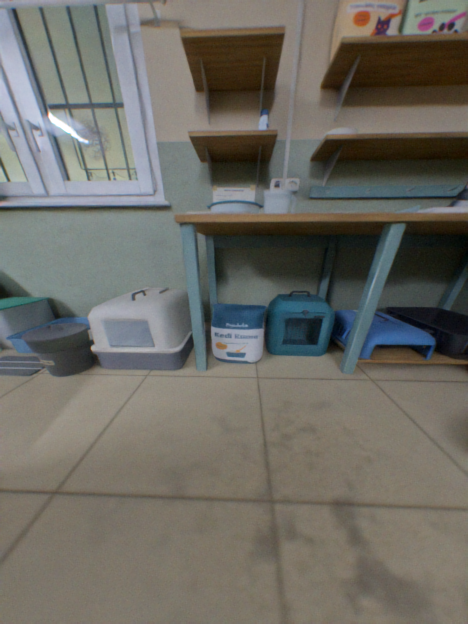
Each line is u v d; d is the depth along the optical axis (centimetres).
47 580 34.0
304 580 34.0
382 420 66.5
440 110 87.4
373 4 68.3
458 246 108.2
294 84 84.4
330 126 91.0
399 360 87.8
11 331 110.2
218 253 118.7
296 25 77.8
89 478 49.4
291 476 49.7
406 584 33.6
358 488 47.3
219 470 51.2
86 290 132.6
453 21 70.1
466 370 94.8
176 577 34.4
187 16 77.6
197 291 75.5
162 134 94.3
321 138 93.0
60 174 104.0
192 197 105.8
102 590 33.0
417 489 47.1
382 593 32.7
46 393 79.2
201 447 57.3
